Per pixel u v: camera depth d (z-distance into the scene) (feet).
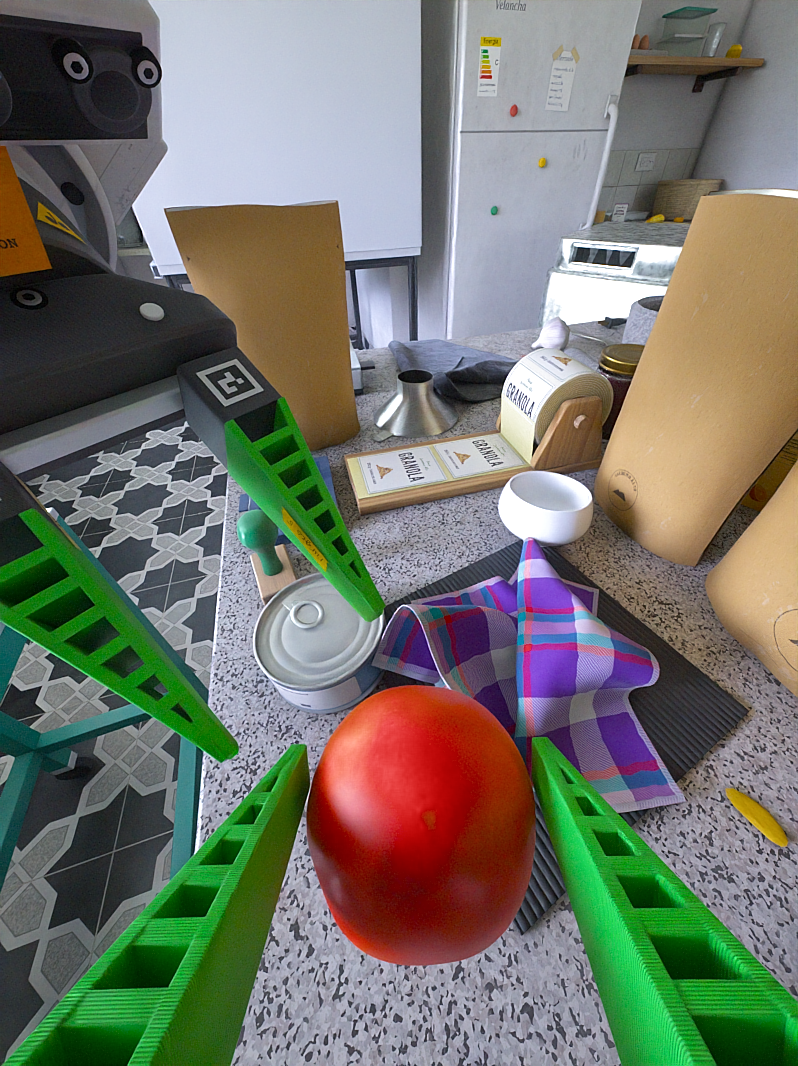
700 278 0.857
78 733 2.936
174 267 4.595
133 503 6.076
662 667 0.863
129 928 0.189
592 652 0.736
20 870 2.893
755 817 0.670
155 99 0.277
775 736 0.767
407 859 0.240
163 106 3.813
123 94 0.260
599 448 1.389
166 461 6.950
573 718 0.753
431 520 1.255
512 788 0.280
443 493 1.314
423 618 0.746
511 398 1.398
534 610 0.845
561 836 0.261
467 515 1.269
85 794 3.232
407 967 0.556
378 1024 0.520
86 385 0.340
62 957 2.571
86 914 2.714
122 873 2.865
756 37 6.425
